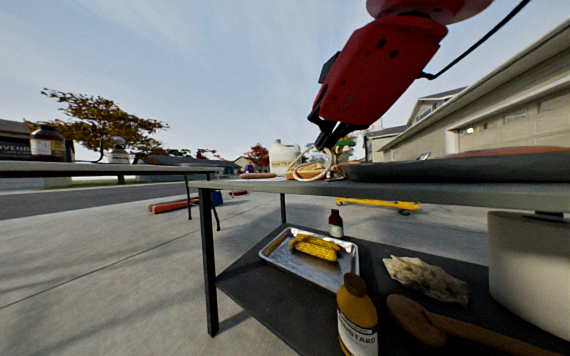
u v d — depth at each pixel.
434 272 0.321
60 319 0.402
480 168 0.131
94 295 0.482
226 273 0.382
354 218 1.180
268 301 0.294
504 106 2.611
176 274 0.572
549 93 2.163
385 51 0.110
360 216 1.227
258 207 1.680
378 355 0.188
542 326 0.227
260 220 1.206
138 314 0.410
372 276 0.354
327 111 0.159
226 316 0.396
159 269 0.607
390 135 12.778
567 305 0.210
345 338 0.201
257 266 0.406
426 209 1.374
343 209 1.471
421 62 0.120
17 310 0.435
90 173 0.526
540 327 0.229
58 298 0.474
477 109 3.165
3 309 0.440
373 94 0.141
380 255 0.440
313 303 0.286
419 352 0.204
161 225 1.161
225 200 2.219
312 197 2.236
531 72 2.230
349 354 0.196
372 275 0.357
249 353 0.312
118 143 0.855
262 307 0.281
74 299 0.468
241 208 1.658
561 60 1.920
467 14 0.099
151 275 0.571
